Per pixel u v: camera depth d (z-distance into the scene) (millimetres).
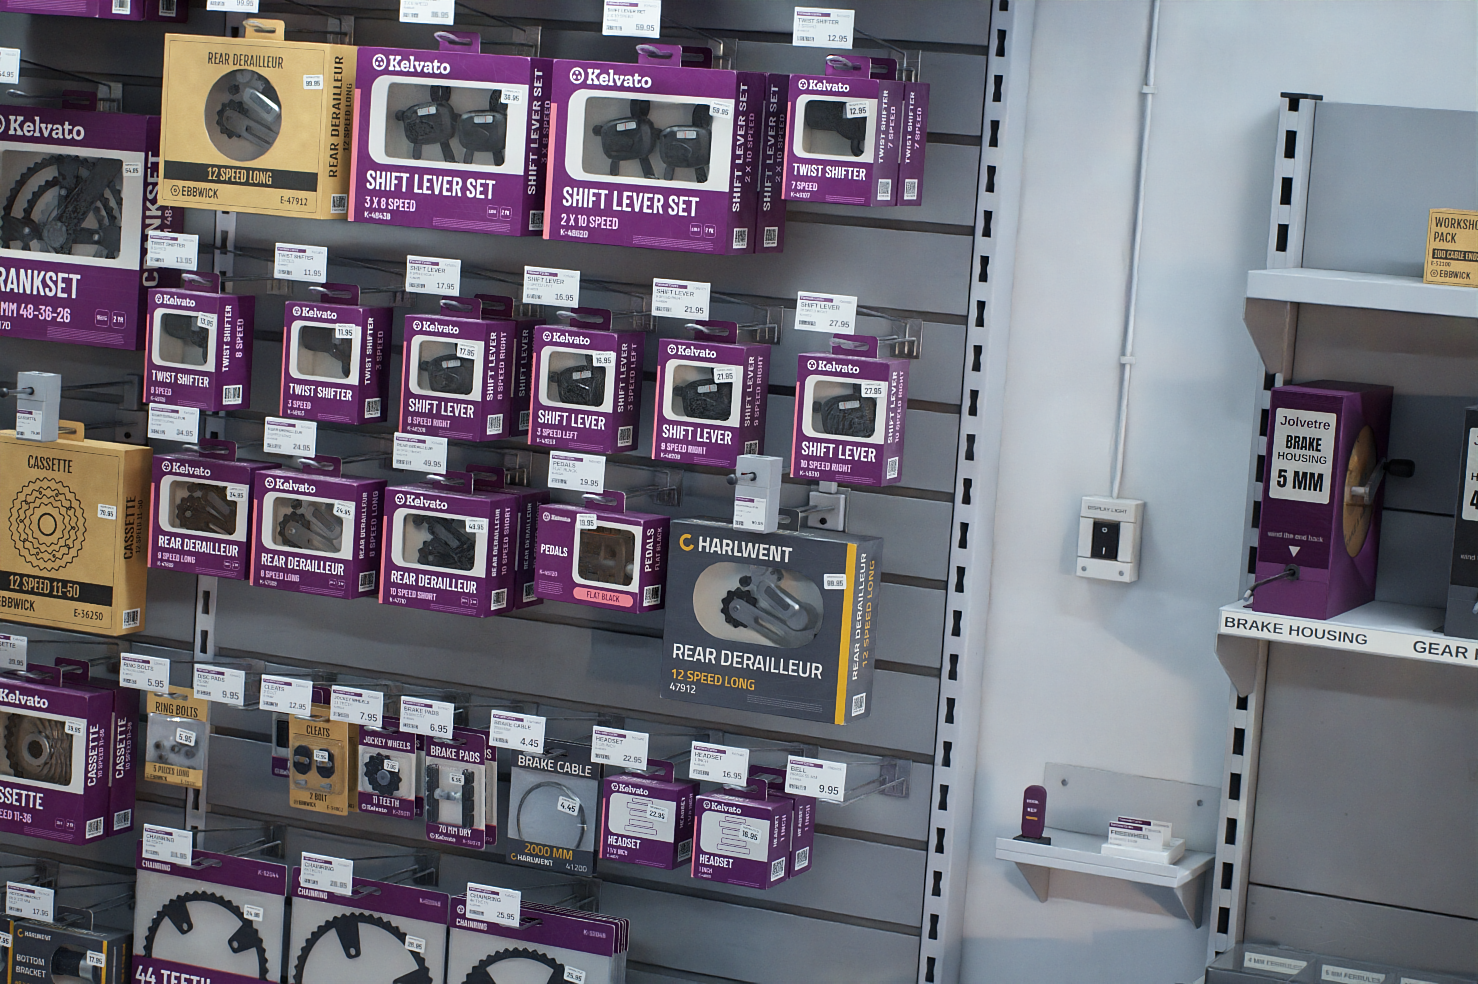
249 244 4197
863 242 3855
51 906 4107
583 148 3818
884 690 3886
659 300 3705
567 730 4062
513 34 4019
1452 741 3654
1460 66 3629
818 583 3710
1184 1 3750
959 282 3810
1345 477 3503
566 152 3784
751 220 3766
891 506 3865
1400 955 3695
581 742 4055
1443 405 3630
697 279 3946
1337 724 3705
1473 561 3424
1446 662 3442
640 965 4058
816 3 3857
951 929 3894
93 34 4270
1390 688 3678
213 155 3968
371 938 4040
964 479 3852
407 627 4144
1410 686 3668
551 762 3917
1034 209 3841
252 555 3995
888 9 3821
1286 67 3708
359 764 4001
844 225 3866
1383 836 3693
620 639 4023
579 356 3867
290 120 3920
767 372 3797
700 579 3824
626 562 3807
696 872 3789
